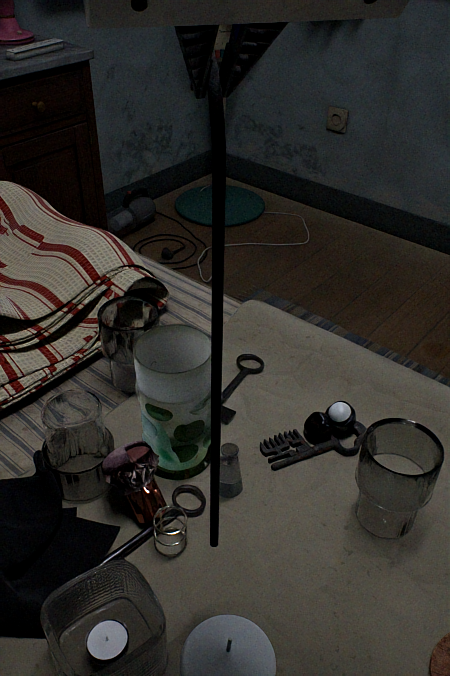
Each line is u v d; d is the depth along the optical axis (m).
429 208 2.297
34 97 1.621
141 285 0.948
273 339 0.930
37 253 1.011
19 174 1.686
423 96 2.124
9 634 0.589
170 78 2.462
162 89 2.452
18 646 0.580
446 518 0.701
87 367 0.899
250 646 0.451
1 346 0.854
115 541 0.669
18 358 0.854
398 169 2.305
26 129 1.645
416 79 2.112
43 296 0.926
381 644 0.587
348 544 0.671
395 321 1.986
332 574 0.643
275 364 0.902
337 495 0.723
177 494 0.719
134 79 2.322
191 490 0.718
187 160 2.727
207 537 0.675
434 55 2.040
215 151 0.336
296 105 2.457
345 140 2.390
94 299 0.929
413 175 2.279
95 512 0.698
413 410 0.818
